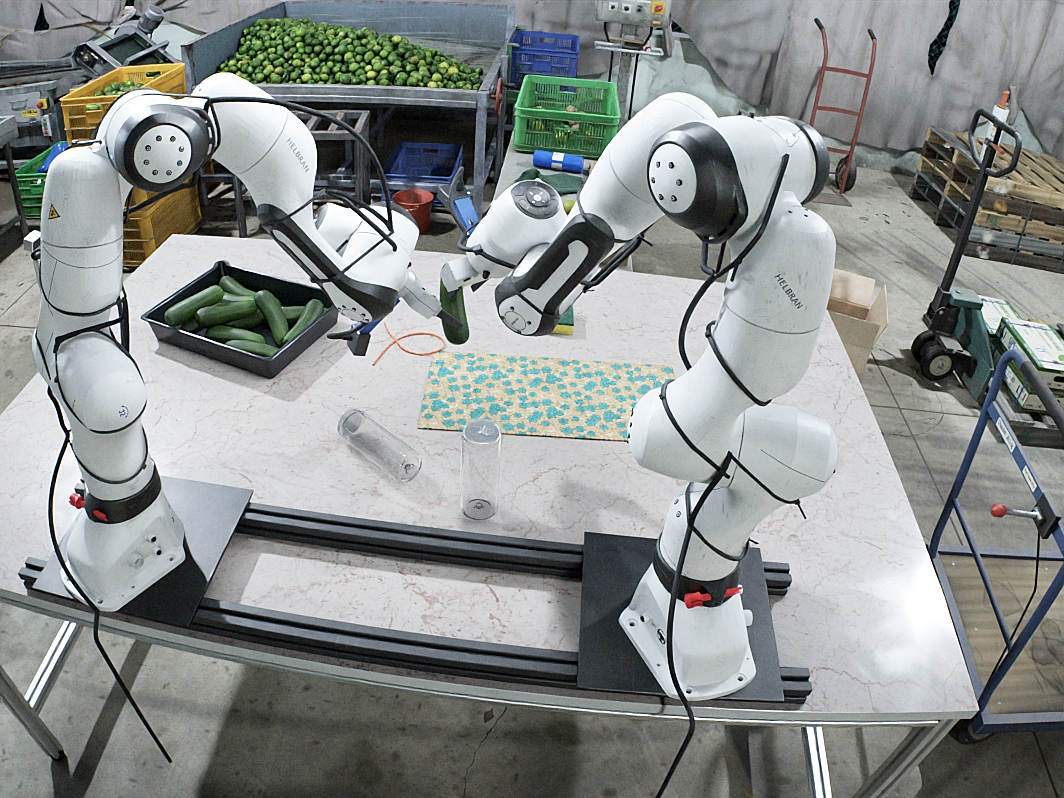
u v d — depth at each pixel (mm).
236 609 1047
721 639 972
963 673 1059
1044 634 1830
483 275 1149
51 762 1548
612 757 1754
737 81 5352
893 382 3178
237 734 1711
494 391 1577
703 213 701
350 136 3541
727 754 1767
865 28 4943
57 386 866
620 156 840
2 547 1122
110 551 1002
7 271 3509
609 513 1321
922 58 4986
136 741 1646
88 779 1535
